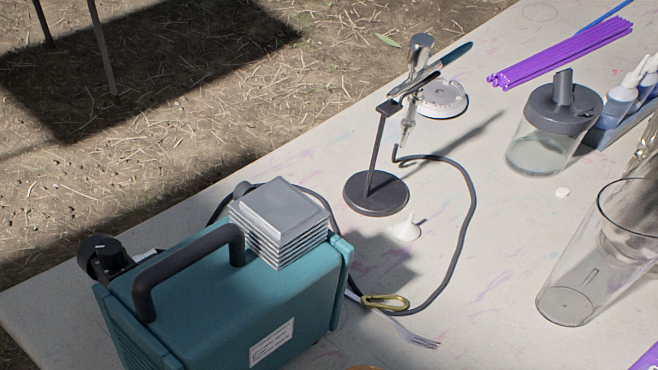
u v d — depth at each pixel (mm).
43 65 2237
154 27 2436
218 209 761
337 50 2413
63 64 2251
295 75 2307
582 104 758
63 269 695
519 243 752
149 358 496
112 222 1800
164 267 442
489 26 1047
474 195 794
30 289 674
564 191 803
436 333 663
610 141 854
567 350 655
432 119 900
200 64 2316
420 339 651
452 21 2547
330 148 855
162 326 469
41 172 1909
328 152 849
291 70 2324
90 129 2051
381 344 651
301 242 506
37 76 2196
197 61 2326
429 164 840
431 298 685
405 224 742
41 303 663
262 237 497
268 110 2174
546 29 1040
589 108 753
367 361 636
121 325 490
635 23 1044
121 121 2088
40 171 1912
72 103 2125
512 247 748
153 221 751
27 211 1804
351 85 2283
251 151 2036
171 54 2340
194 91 2216
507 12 1071
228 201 780
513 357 647
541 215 783
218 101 2190
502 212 785
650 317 686
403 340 655
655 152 668
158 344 458
